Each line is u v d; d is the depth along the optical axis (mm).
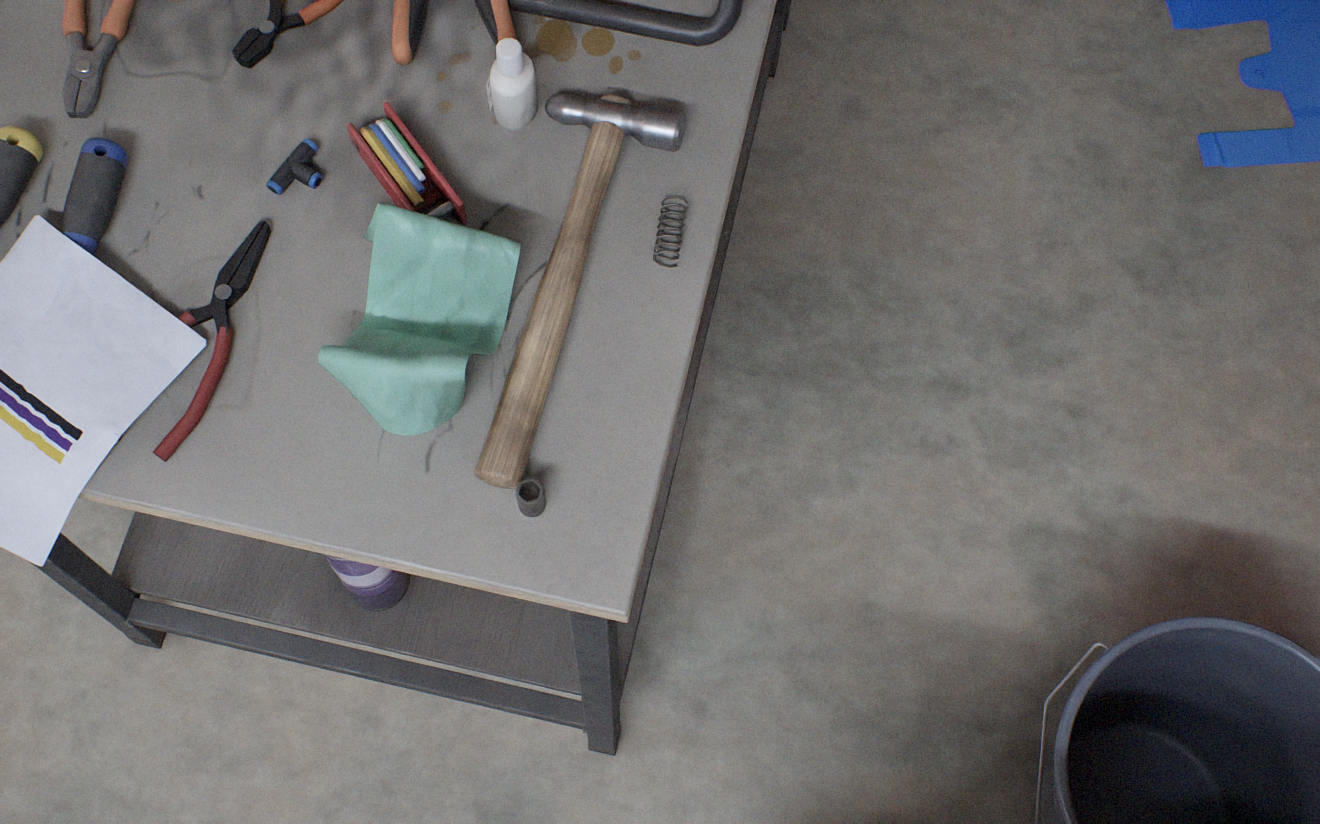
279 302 1069
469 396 1044
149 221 1092
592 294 1073
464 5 1163
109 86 1133
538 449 1030
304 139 1105
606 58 1146
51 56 1143
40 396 1031
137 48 1146
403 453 1028
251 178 1106
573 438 1033
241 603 1584
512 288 1075
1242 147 1956
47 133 1118
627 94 1135
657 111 1095
